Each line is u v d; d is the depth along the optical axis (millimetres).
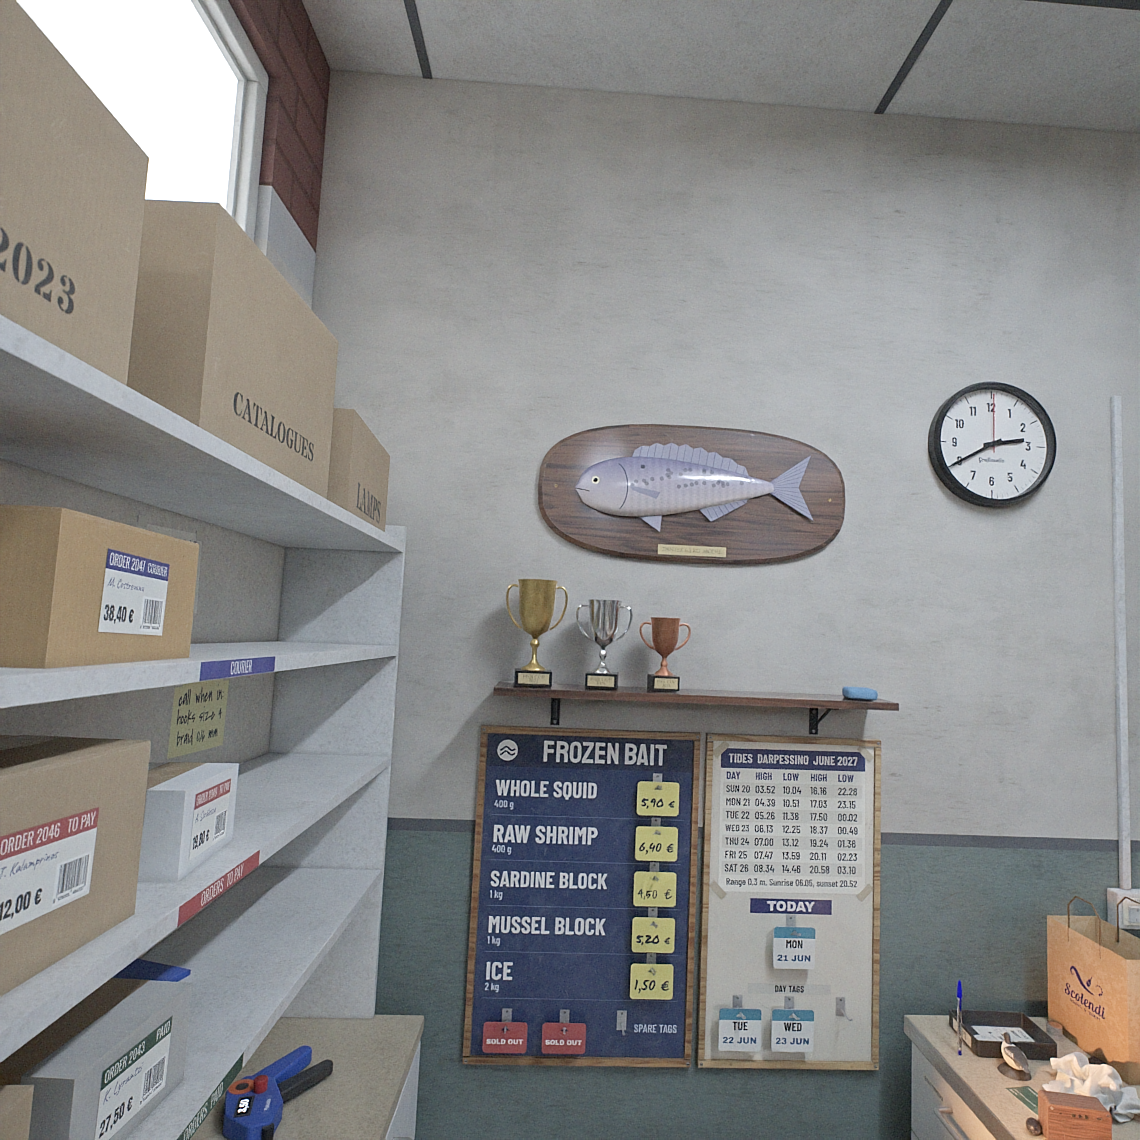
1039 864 1809
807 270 1904
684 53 1781
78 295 571
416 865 1732
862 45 1735
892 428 1881
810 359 1885
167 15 1268
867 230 1922
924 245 1927
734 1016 1703
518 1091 1703
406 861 1731
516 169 1886
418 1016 1624
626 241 1885
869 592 1843
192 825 848
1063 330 1928
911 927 1780
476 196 1874
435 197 1868
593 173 1896
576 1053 1678
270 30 1519
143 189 651
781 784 1783
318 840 1631
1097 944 1539
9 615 577
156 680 685
